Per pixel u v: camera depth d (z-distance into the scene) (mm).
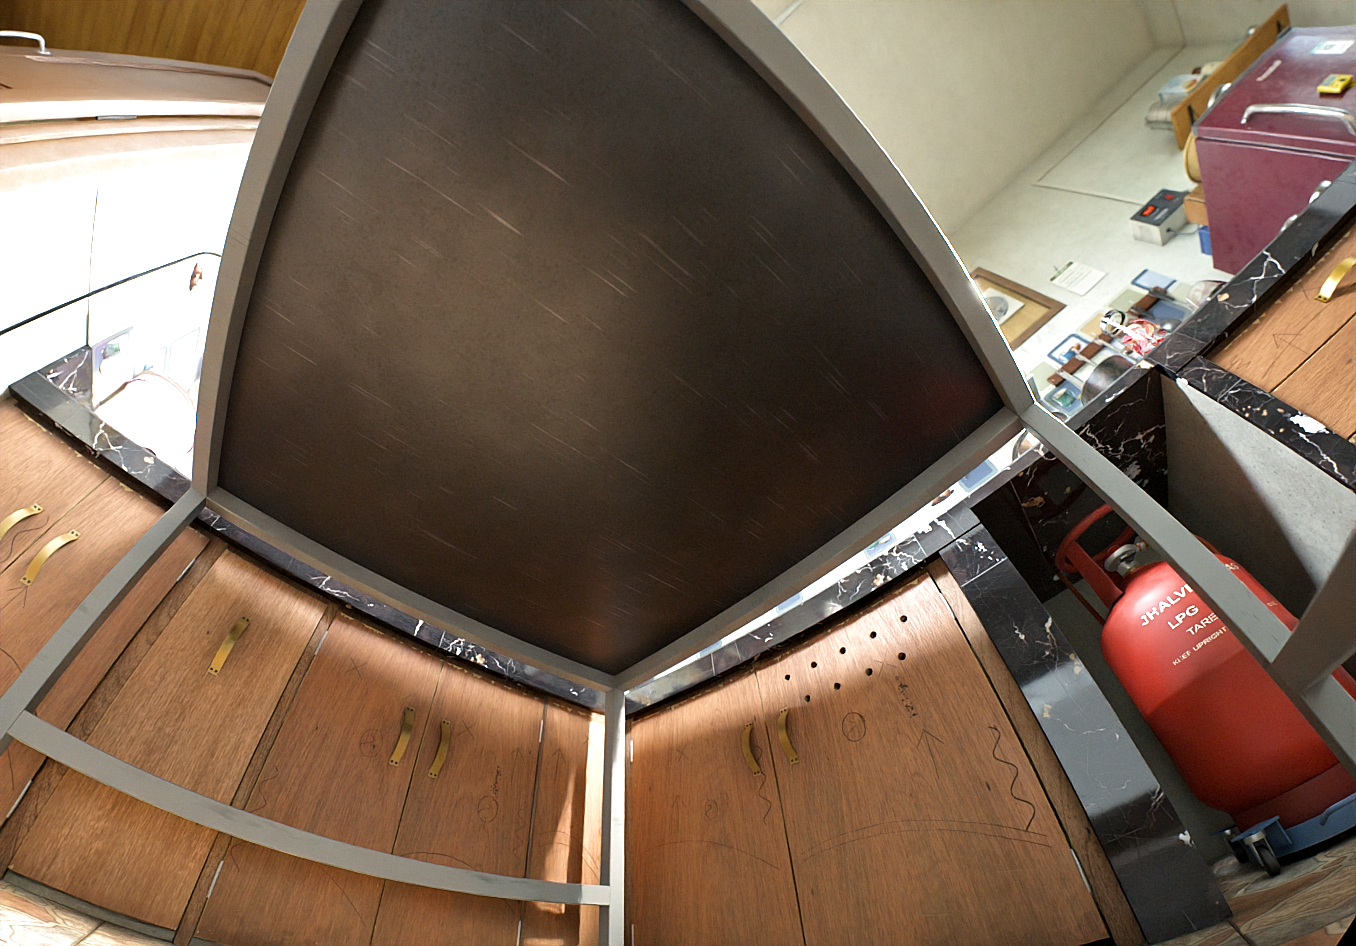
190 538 748
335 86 397
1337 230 349
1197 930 221
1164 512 384
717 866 768
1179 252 1053
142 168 613
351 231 502
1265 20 786
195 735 562
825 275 543
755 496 771
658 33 384
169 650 608
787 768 807
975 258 1933
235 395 641
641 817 990
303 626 829
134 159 581
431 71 399
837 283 549
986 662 641
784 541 841
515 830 845
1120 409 645
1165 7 1152
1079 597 882
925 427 683
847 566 1685
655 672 1075
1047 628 569
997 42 1538
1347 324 324
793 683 923
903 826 579
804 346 604
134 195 637
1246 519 529
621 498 773
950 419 672
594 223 511
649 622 1002
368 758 753
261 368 614
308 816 609
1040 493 773
